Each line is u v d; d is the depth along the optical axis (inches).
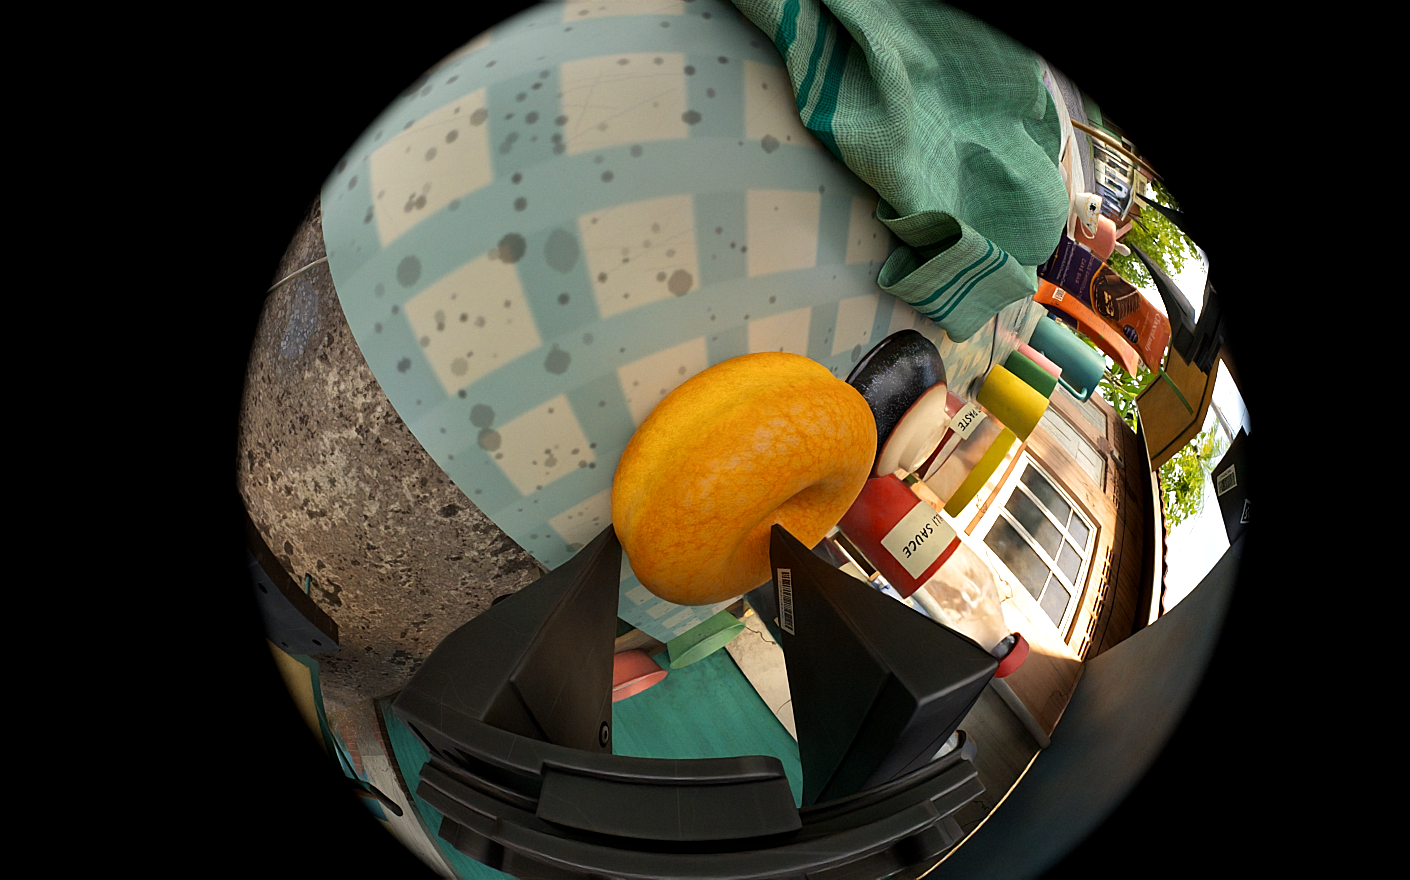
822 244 2.98
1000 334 10.12
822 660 2.45
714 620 40.72
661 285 2.43
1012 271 3.26
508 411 2.29
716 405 2.65
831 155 2.11
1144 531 51.03
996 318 8.24
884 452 5.46
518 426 2.45
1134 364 6.45
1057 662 38.11
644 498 2.63
